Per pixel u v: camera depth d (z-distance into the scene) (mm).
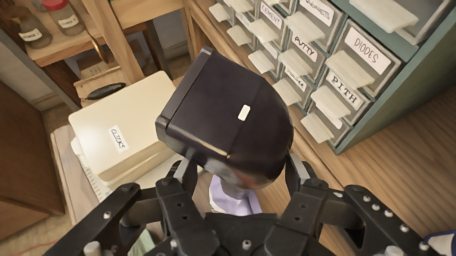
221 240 91
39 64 741
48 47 727
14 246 1030
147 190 131
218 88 141
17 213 884
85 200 435
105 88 795
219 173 155
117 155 378
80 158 457
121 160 375
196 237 81
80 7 812
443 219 237
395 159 266
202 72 143
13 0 832
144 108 418
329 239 401
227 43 353
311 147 276
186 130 129
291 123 161
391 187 252
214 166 145
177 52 1498
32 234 1051
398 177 257
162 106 420
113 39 434
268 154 143
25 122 1140
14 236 1048
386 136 280
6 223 898
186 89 136
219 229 96
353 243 114
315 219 93
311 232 88
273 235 81
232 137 134
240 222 100
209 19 379
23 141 1052
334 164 265
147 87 440
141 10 427
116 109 418
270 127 146
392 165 263
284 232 82
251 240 91
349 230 122
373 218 100
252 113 142
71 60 1215
